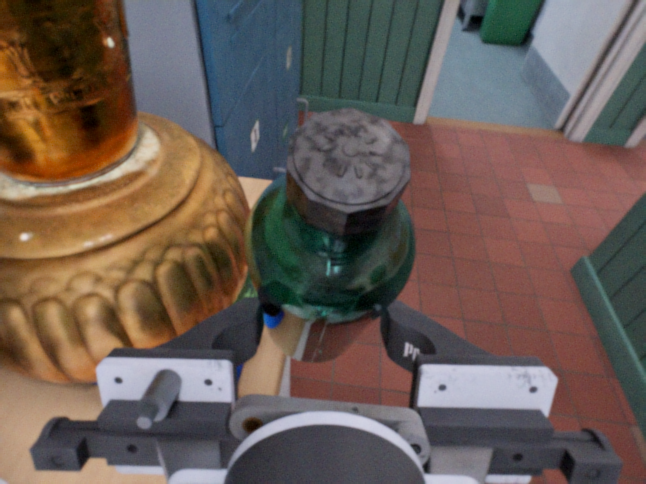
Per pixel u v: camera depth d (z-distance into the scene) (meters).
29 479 0.267
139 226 0.231
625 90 2.172
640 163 2.266
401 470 0.090
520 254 1.697
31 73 0.176
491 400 0.125
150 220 0.235
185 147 0.282
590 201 1.987
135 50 0.431
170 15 0.400
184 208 0.253
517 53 3.410
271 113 0.804
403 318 0.177
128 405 0.124
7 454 0.276
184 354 0.129
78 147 0.213
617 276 1.391
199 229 0.257
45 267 0.214
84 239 0.218
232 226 0.280
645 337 1.238
